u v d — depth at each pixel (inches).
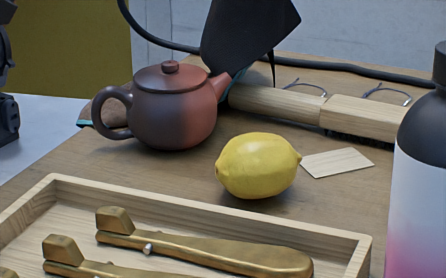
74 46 99.05
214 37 30.74
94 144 29.64
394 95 33.38
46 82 102.13
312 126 30.75
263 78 35.31
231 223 22.87
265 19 29.44
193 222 23.38
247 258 21.50
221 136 30.08
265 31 29.52
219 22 30.61
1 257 22.46
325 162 27.95
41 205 24.36
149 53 46.75
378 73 34.87
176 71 28.72
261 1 29.40
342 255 21.85
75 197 24.78
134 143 29.66
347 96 30.24
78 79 100.71
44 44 100.07
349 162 27.92
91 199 24.56
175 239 22.39
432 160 13.30
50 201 24.80
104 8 95.97
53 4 97.57
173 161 28.32
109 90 28.23
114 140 29.15
